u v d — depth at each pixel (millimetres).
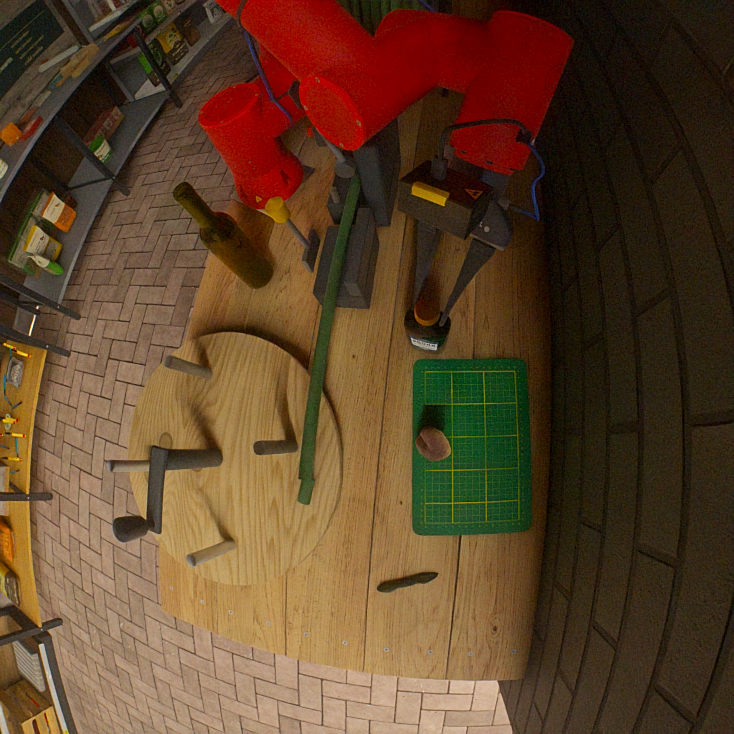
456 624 417
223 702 862
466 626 416
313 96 243
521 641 404
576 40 410
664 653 155
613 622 236
